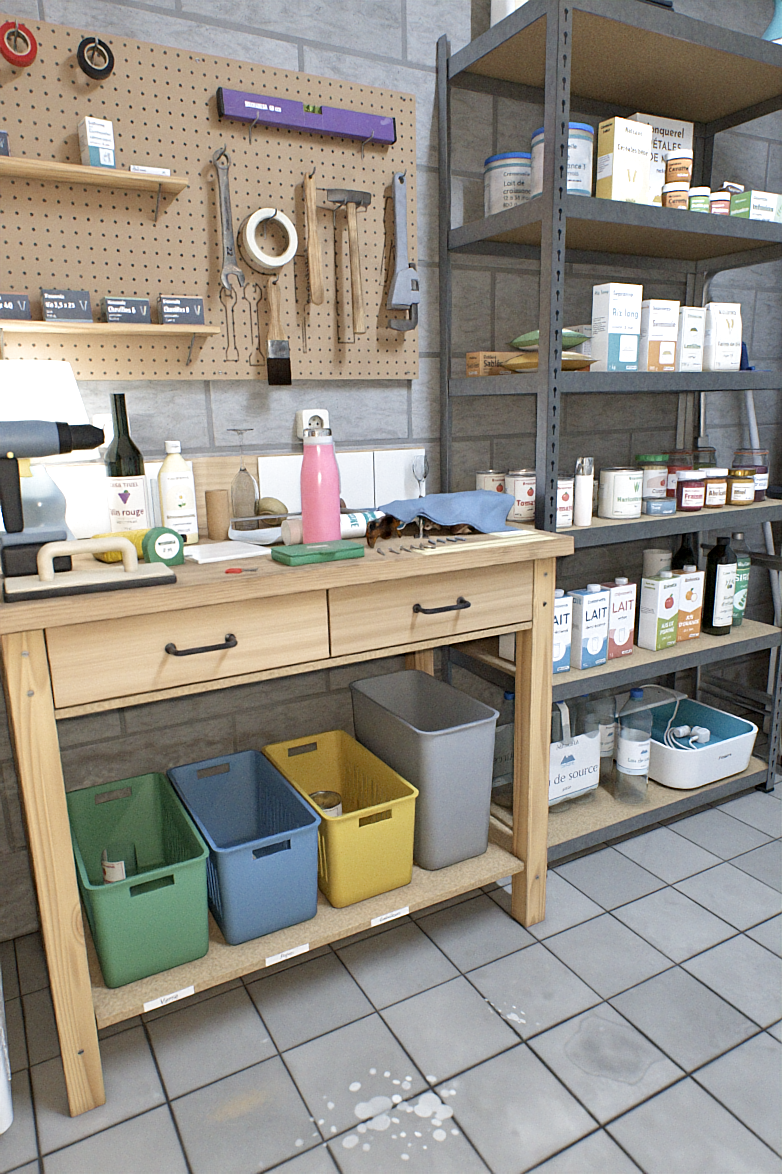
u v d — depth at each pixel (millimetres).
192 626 1223
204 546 1469
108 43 1459
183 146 1556
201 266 1618
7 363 1304
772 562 2280
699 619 2121
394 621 1403
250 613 1266
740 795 2296
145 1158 1223
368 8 1706
